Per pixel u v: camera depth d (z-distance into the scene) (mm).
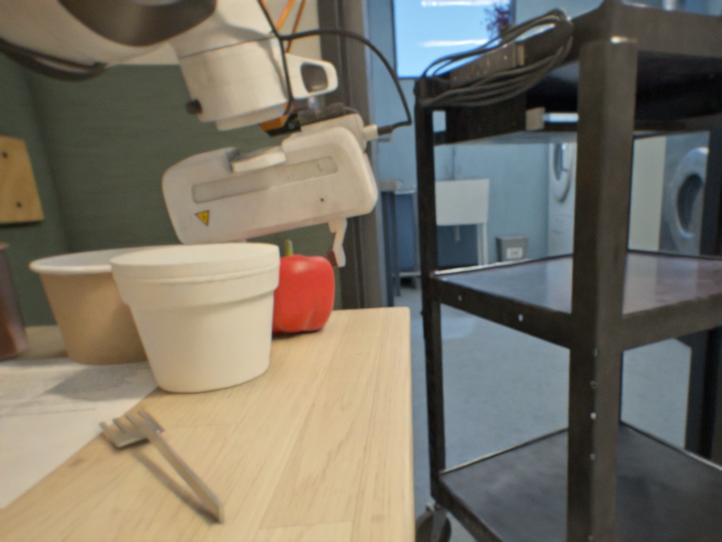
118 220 1188
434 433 1297
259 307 396
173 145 1161
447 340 3227
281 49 451
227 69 436
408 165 5163
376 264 1366
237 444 306
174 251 415
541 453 1451
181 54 441
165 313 362
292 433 316
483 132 1030
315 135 483
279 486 261
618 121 713
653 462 1390
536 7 4928
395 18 4925
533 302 944
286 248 534
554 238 4910
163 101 1141
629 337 807
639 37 710
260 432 320
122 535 232
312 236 1219
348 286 1242
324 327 548
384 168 5156
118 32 366
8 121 1063
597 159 721
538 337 887
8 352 483
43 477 283
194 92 453
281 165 492
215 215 510
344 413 339
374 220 1341
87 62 412
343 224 527
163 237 1202
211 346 376
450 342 3184
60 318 456
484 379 2571
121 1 355
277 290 492
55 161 1156
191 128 1155
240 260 368
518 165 5225
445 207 4680
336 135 482
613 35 685
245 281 374
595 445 809
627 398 2294
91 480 277
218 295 363
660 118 1315
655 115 1326
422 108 1127
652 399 2275
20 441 326
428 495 1648
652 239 4398
